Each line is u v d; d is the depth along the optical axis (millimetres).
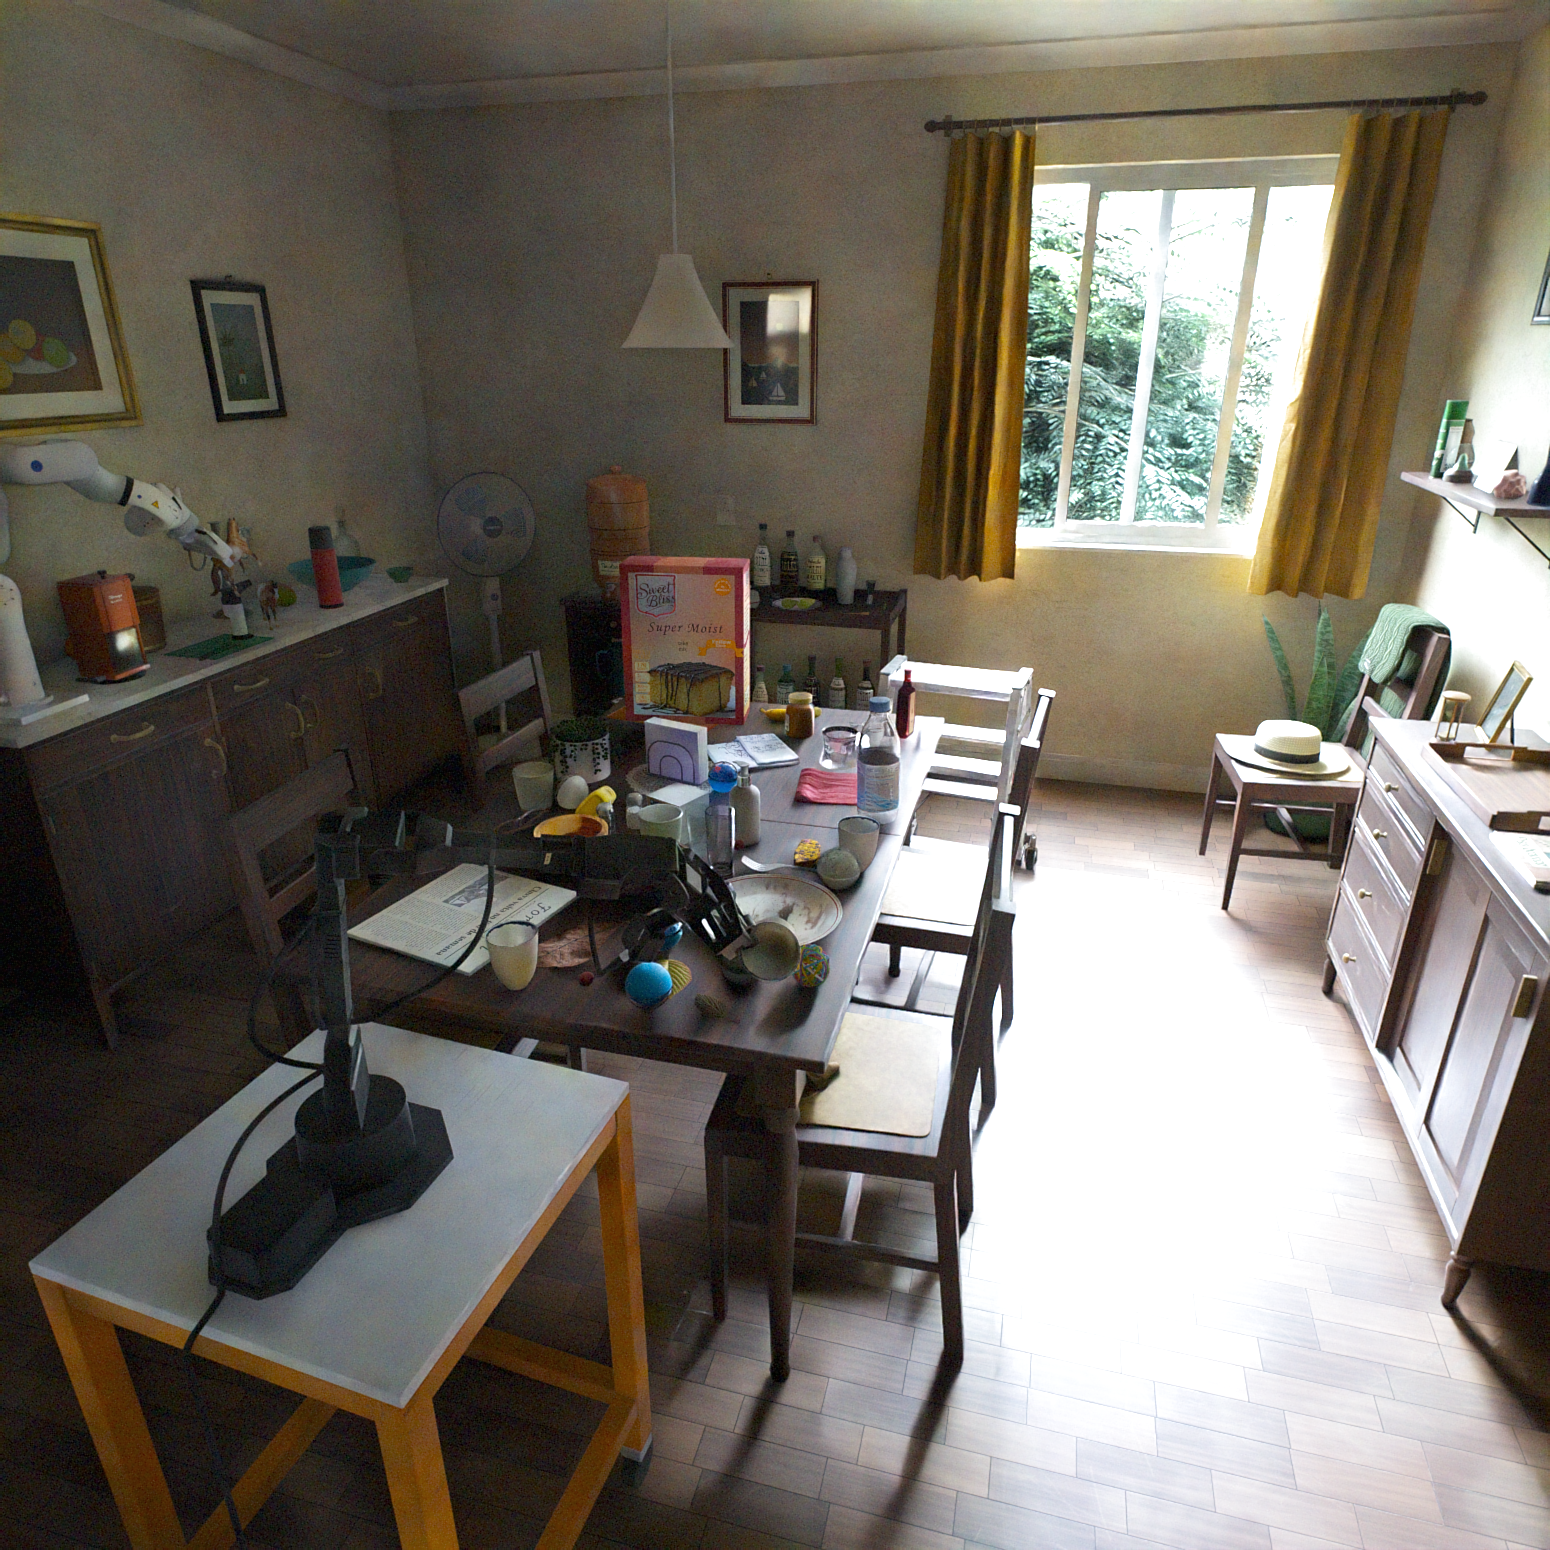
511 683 2701
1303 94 3329
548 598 4680
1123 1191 2239
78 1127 2426
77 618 2647
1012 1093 2533
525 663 2766
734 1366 1856
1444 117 3153
